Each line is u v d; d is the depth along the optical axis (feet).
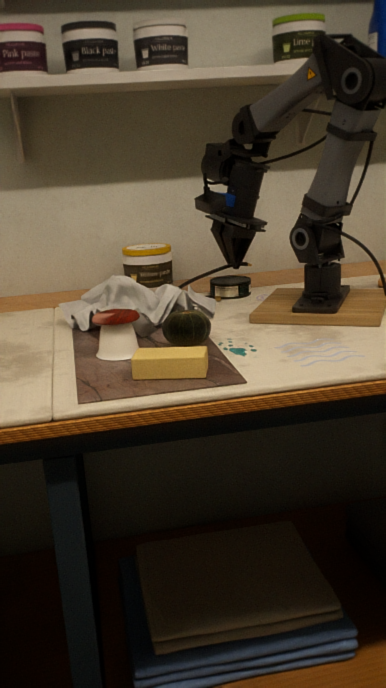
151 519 5.695
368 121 3.439
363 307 3.704
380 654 4.123
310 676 3.988
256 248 5.225
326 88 3.411
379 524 4.917
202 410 2.717
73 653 3.028
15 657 4.297
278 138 5.027
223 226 4.223
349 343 3.262
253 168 4.055
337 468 5.901
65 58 4.269
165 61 4.251
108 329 3.197
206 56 4.777
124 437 2.792
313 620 4.036
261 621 3.953
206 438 5.586
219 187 5.043
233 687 3.944
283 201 5.164
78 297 4.756
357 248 5.380
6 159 4.714
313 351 3.171
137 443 2.810
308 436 5.761
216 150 4.207
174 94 4.805
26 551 5.558
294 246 3.824
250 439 5.665
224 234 4.185
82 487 5.229
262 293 4.488
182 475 5.637
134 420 2.674
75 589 2.942
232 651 3.926
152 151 4.883
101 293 4.058
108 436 2.777
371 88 3.276
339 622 4.101
